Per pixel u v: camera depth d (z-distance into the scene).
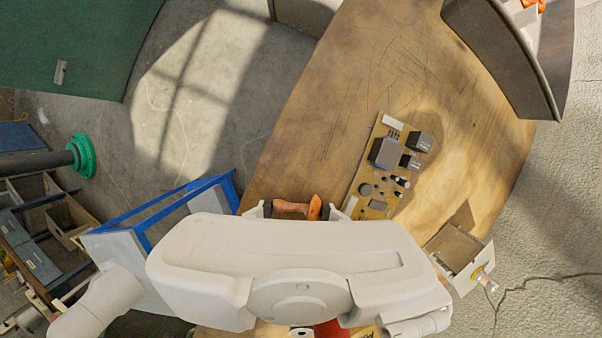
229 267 0.074
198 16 0.796
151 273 0.051
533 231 0.133
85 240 0.274
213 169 1.038
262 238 0.098
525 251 0.133
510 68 0.112
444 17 0.125
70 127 0.894
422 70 0.147
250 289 0.062
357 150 0.167
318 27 0.753
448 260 0.152
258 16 0.823
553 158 0.128
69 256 0.759
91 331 0.137
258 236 0.099
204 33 0.831
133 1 0.545
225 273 0.064
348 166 0.170
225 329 0.063
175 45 0.834
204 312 0.055
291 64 0.907
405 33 0.138
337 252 0.090
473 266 0.124
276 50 0.883
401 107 0.157
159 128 0.960
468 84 0.150
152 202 0.615
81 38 0.407
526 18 0.094
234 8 0.800
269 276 0.062
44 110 0.811
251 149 1.016
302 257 0.087
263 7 0.808
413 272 0.070
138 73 0.856
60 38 0.310
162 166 1.022
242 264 0.078
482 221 0.201
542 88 0.091
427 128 0.163
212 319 0.058
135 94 0.891
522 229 0.152
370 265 0.081
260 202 0.161
